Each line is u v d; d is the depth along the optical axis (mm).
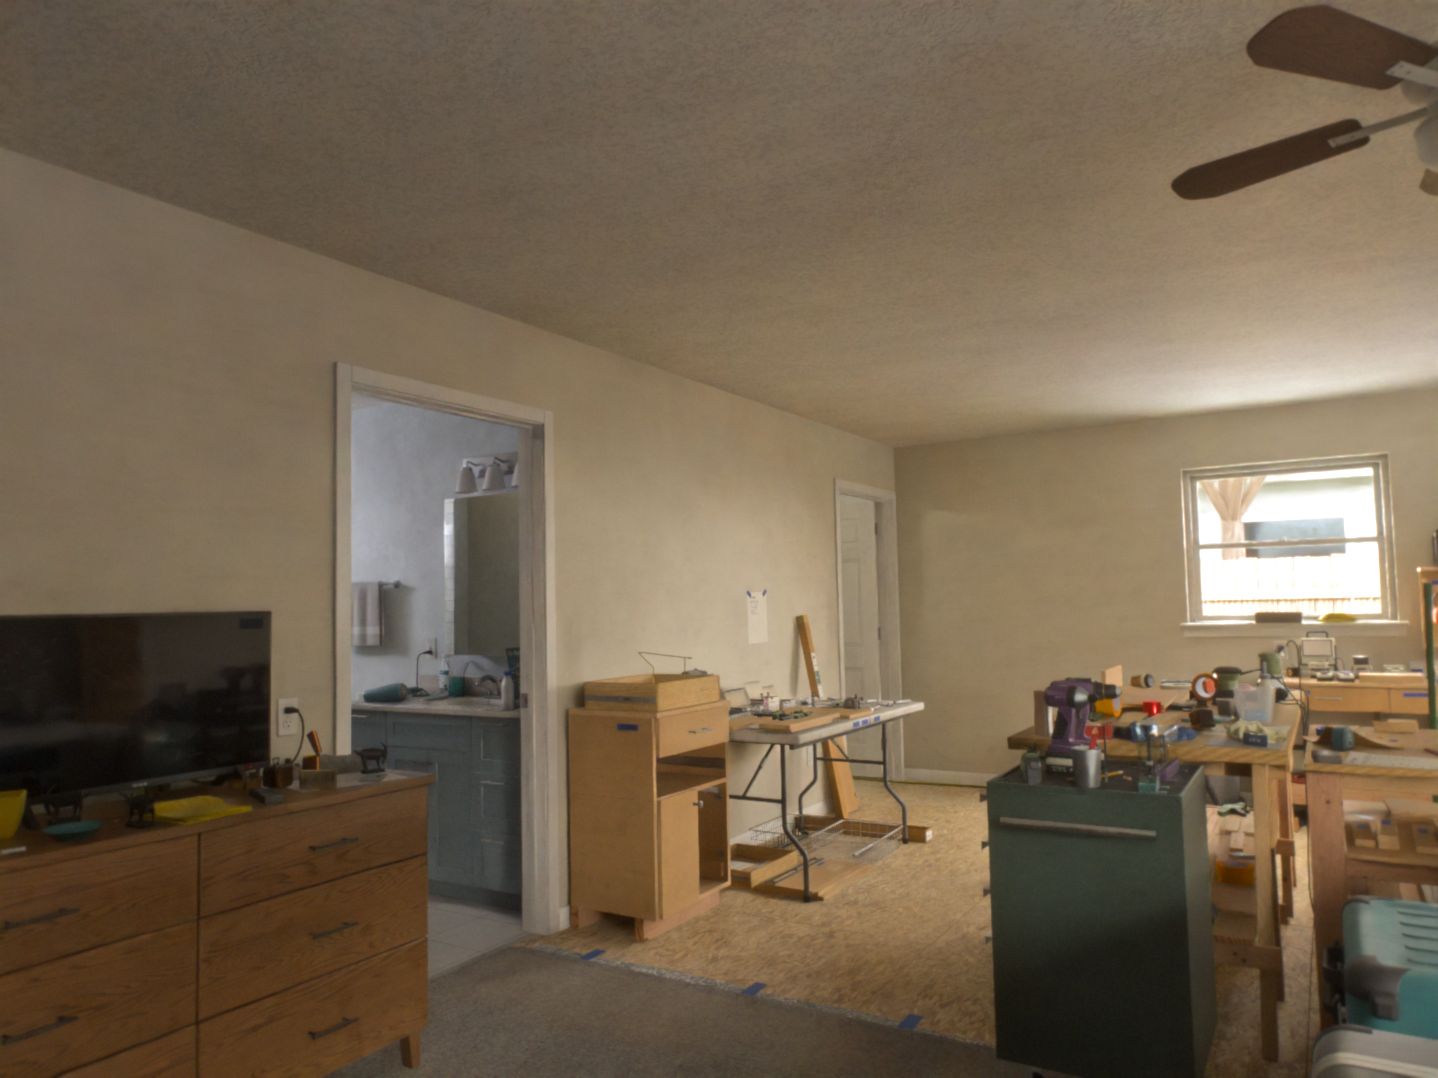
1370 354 4821
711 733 4166
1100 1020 2396
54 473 2490
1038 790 2494
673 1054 2864
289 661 3025
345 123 2342
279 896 2453
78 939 2057
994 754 6907
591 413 4341
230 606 2871
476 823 4292
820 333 4242
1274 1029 2759
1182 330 4316
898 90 2244
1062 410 6084
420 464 5319
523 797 4025
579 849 4008
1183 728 2944
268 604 2974
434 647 5200
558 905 3981
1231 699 3548
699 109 2311
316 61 2077
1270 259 3427
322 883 2562
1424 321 4253
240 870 2366
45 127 2331
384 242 3098
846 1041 2925
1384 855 2812
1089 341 4467
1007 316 4047
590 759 3997
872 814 6064
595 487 4339
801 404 5736
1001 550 6938
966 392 5502
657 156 2547
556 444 4132
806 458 6133
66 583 2501
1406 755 2959
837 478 6510
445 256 3231
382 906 2709
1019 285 3652
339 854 2601
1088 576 6625
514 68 2120
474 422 5119
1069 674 6664
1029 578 6829
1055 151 2566
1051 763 2715
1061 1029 2442
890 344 4447
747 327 4128
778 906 4251
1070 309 3968
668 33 2003
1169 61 2147
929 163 2621
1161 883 2337
